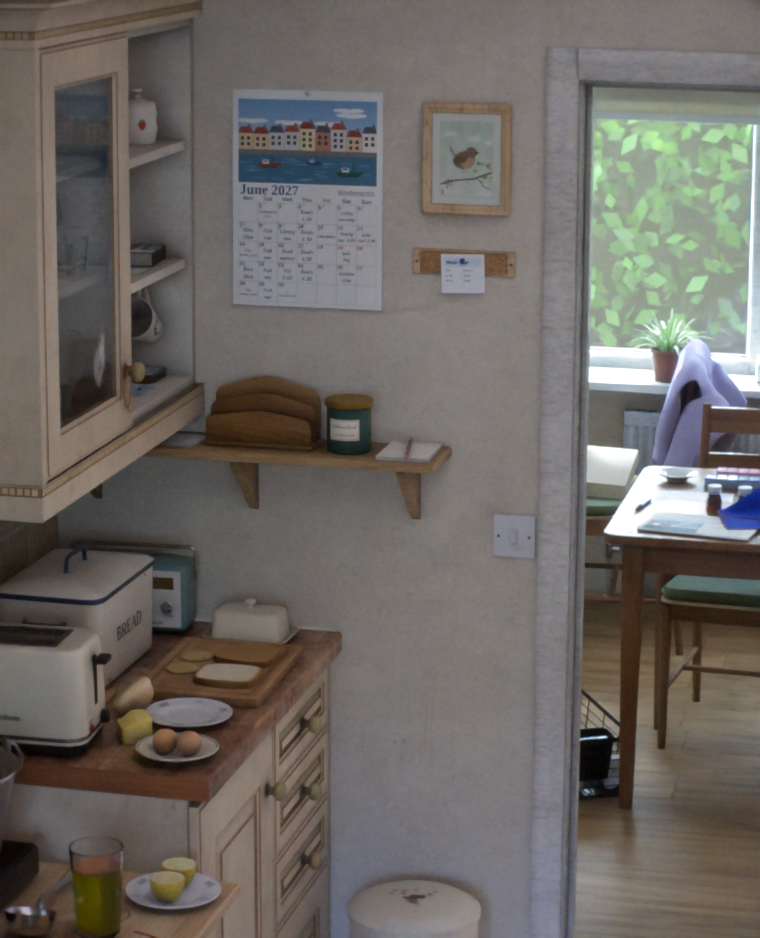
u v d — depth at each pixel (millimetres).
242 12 5030
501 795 5264
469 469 5128
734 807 6876
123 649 4972
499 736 5237
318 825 5286
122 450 4746
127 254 4702
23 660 4483
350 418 5029
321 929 5323
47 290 4318
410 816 5320
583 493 5138
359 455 5044
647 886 6344
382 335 5109
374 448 5104
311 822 5193
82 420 4529
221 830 4574
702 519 6778
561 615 5138
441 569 5187
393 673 5259
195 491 5272
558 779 5215
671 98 8506
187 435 5199
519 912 5312
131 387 4752
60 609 4839
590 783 7042
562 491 5082
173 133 5092
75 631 4590
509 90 4944
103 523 5334
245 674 4876
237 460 5059
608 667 8065
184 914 4258
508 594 5166
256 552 5270
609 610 8672
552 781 5219
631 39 4869
